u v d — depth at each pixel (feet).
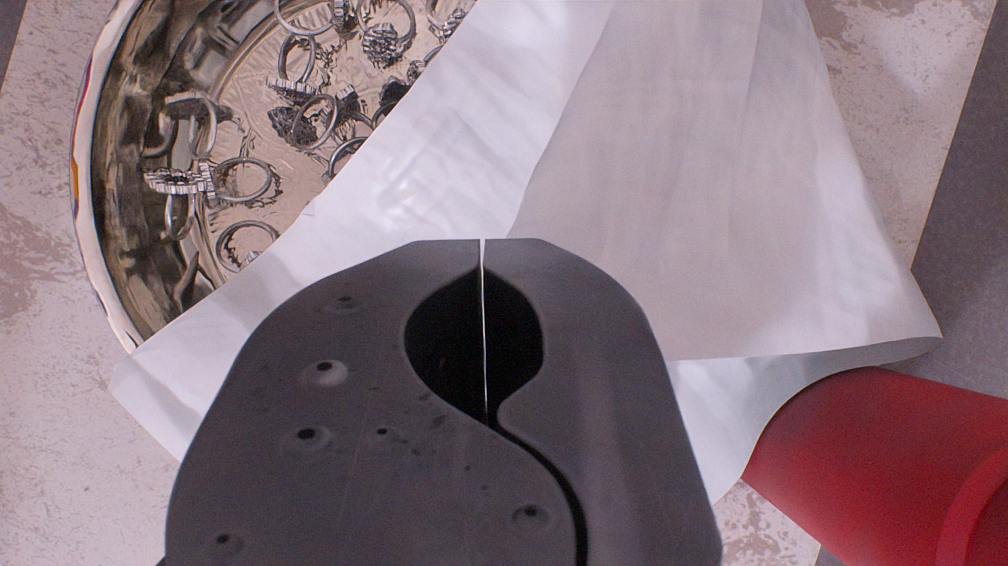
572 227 0.669
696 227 0.756
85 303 1.011
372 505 0.316
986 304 1.043
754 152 0.777
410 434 0.352
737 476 0.911
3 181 1.004
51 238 1.008
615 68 0.693
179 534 0.305
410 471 0.332
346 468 0.334
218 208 1.007
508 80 0.925
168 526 0.309
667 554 0.292
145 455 1.019
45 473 1.017
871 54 1.024
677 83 0.709
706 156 0.747
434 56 1.007
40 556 1.020
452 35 0.913
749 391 0.917
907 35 1.025
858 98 1.026
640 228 0.716
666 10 0.701
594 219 0.680
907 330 0.770
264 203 1.008
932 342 0.798
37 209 1.006
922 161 1.030
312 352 0.409
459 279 0.505
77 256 1.009
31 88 1.002
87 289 1.011
